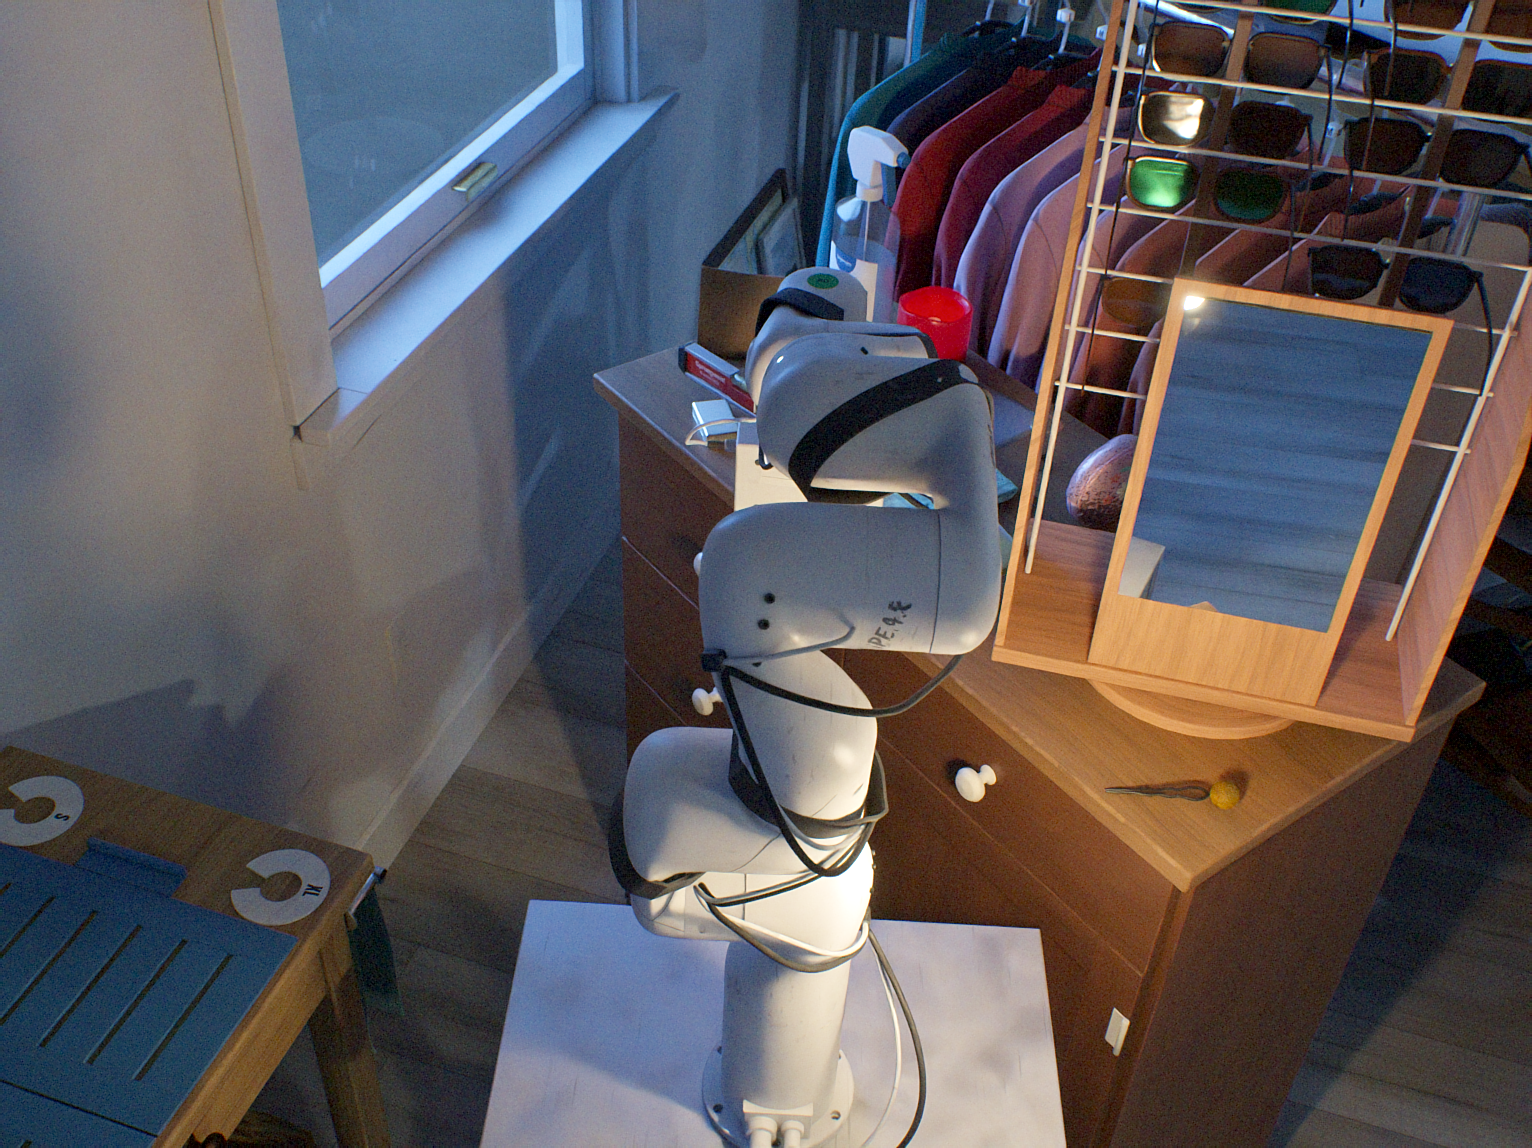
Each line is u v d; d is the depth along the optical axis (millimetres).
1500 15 1177
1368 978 2373
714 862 1006
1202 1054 1611
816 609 881
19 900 1364
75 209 1469
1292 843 1424
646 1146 1249
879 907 1786
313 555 2041
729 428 1726
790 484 1364
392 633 2302
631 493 1907
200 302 1686
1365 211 1724
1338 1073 2241
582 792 2606
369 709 2301
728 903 1040
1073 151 1904
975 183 1927
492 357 2425
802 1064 1194
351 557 2141
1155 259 1764
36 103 1391
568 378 2744
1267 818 1325
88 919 1356
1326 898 1579
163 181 1581
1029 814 1460
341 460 2053
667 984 1370
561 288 2621
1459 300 1315
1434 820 2632
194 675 1842
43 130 1407
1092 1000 1486
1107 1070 1508
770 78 3472
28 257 1425
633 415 1785
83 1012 1279
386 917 2391
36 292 1446
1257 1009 1644
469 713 2632
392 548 2252
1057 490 1686
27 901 1364
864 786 976
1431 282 1316
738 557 878
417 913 2399
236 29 1607
